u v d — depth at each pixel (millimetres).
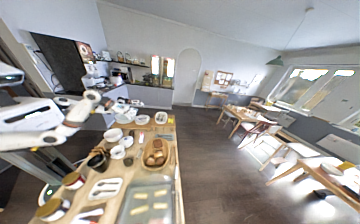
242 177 1491
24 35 1067
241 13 1641
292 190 1431
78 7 1659
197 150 1845
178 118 2874
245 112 2278
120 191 549
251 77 3566
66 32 1495
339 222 1164
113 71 2503
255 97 4166
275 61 1621
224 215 1053
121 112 501
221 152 1898
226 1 1434
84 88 1506
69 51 1218
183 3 1647
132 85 2632
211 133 2438
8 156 579
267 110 3009
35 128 531
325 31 1717
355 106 2004
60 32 1413
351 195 796
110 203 498
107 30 2307
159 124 1048
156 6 1871
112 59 2570
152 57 2366
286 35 2091
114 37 2399
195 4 1619
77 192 516
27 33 1088
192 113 3364
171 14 2067
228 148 2035
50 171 762
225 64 3158
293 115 2975
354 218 1229
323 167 987
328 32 1730
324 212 1236
